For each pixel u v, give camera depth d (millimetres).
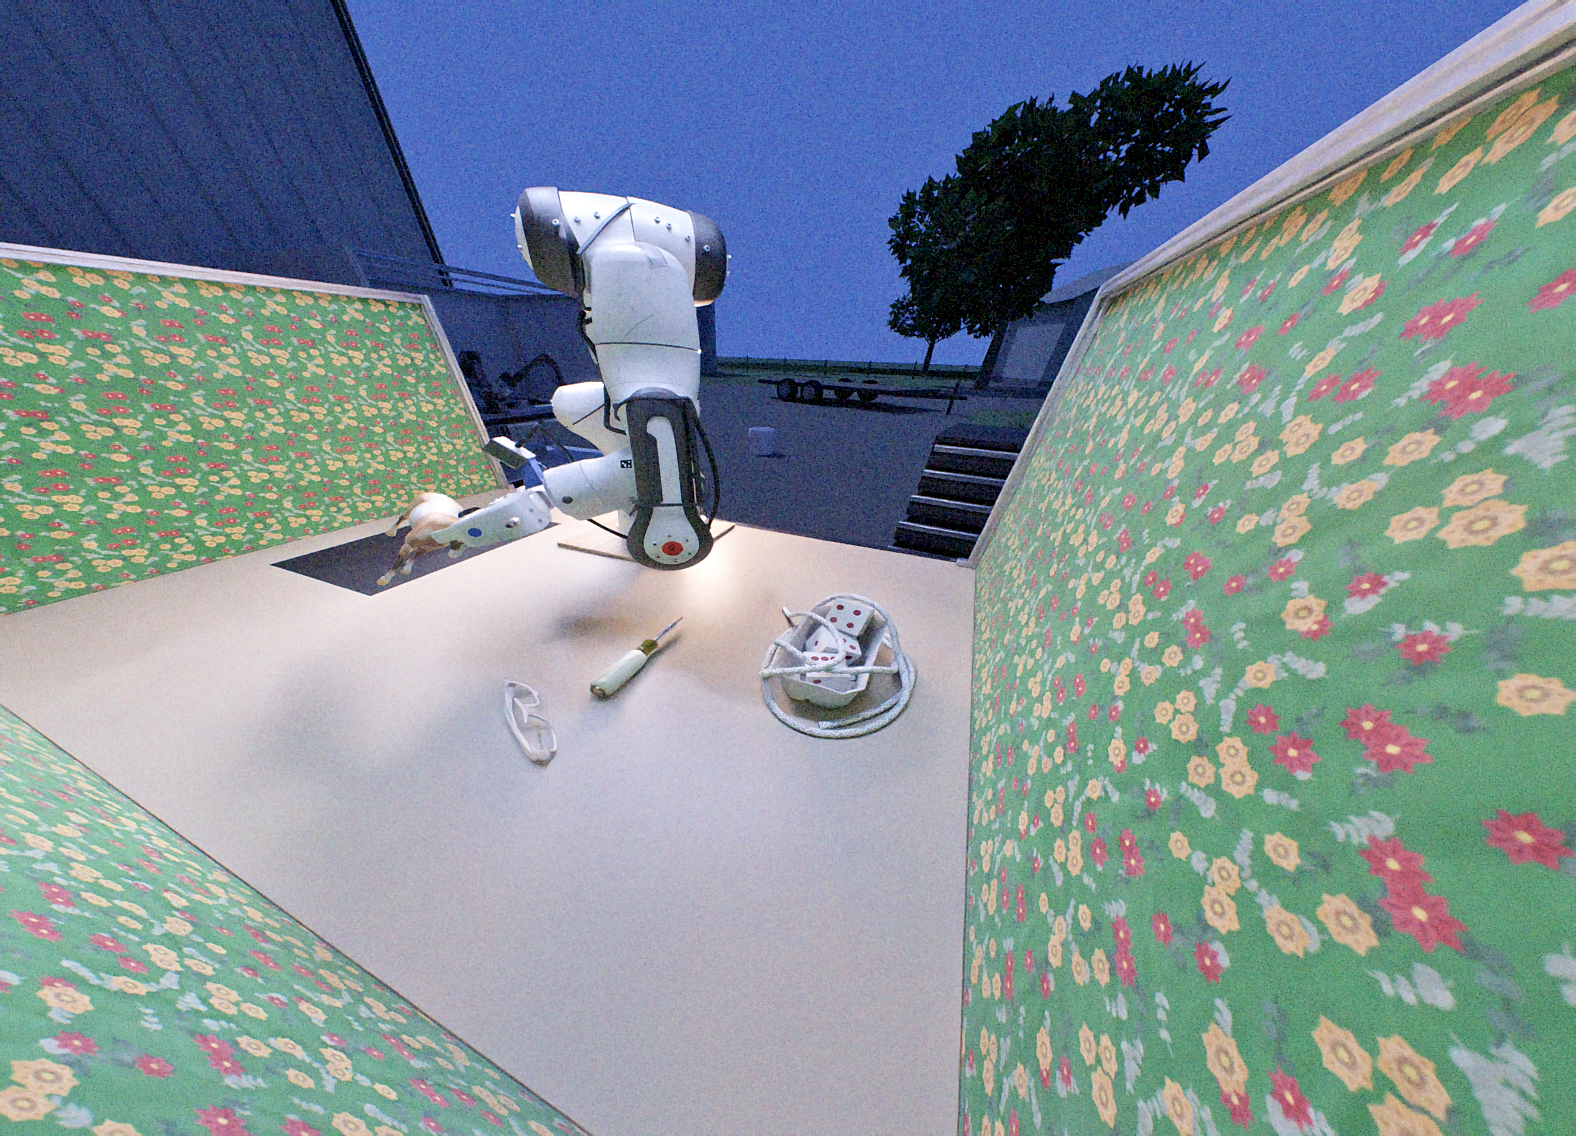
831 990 281
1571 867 76
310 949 267
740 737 465
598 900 323
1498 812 87
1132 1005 154
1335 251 189
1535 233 117
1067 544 391
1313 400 171
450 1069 212
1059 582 377
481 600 701
